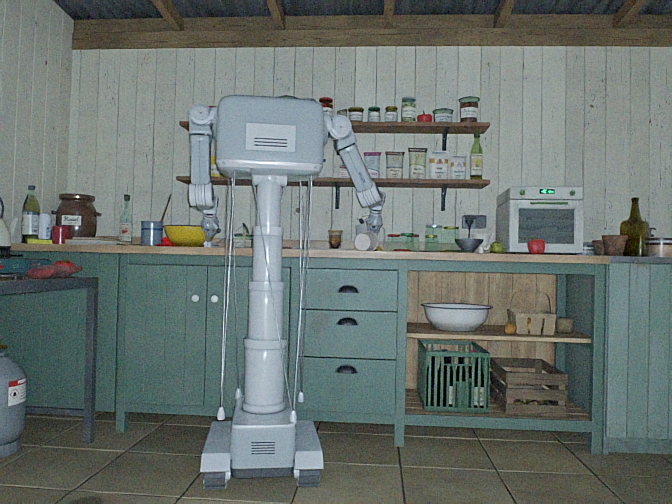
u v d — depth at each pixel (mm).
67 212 2821
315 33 3080
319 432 2633
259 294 2103
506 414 2488
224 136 2037
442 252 2410
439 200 3023
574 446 2499
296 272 2506
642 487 2031
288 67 3103
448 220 3017
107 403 2544
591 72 2976
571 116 2979
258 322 2102
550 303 2651
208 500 1849
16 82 2707
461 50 3031
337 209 3065
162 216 3024
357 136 3065
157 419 2776
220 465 1906
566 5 2968
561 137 2981
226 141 2036
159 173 3146
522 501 1895
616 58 2967
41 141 2927
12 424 2203
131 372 2536
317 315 2477
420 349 2785
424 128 2914
